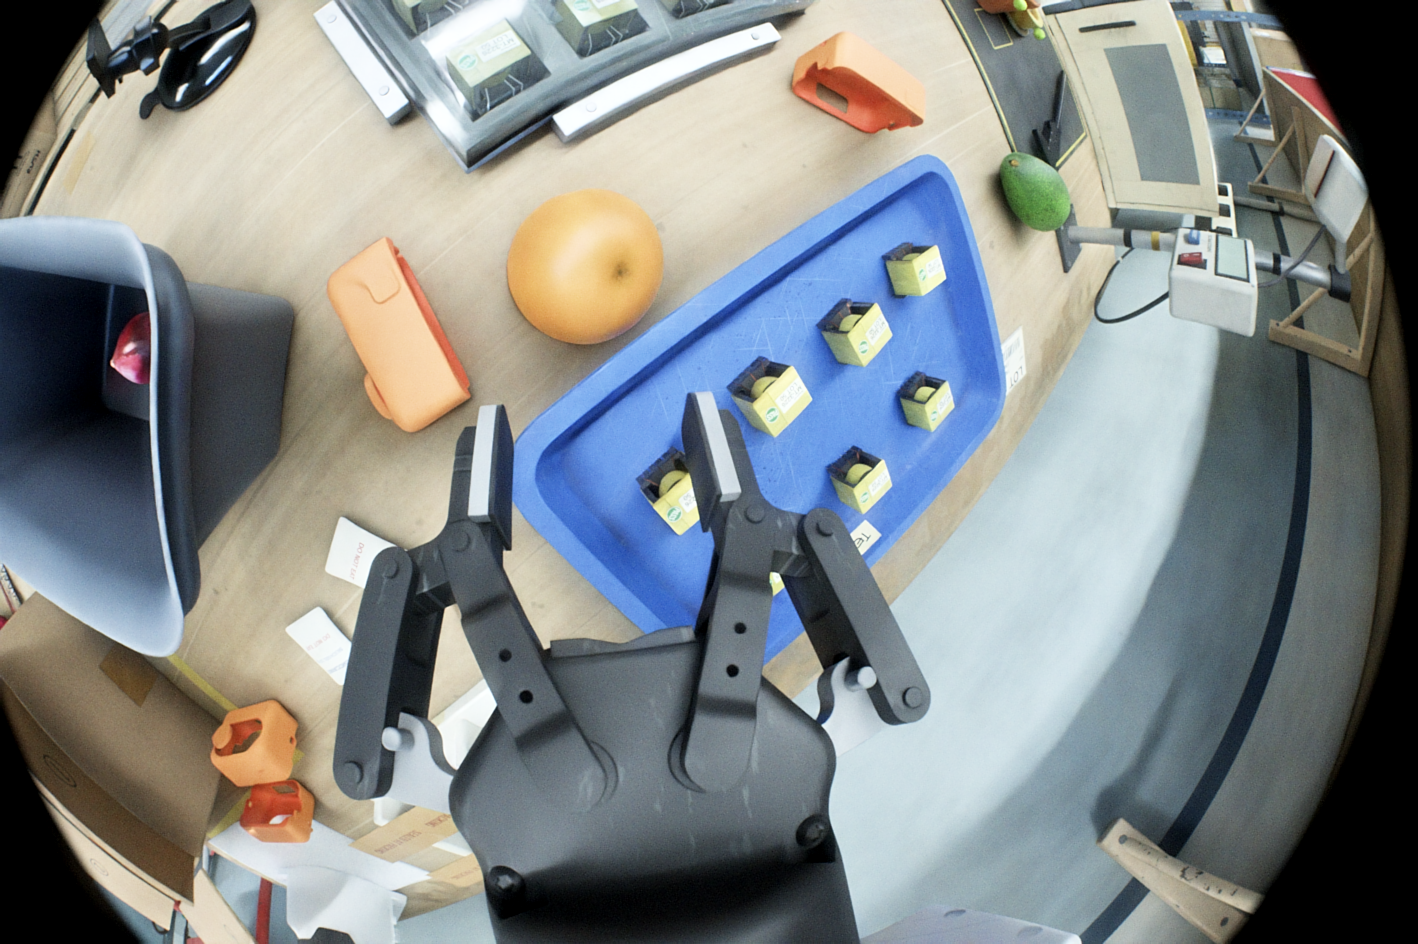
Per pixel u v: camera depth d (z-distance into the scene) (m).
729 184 0.231
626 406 0.246
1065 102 0.339
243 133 0.112
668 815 0.067
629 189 0.212
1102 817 0.153
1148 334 0.404
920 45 0.243
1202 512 0.236
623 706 0.079
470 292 0.198
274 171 0.131
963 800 0.247
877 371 0.311
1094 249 0.442
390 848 0.211
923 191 0.267
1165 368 0.356
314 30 0.106
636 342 0.208
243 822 0.152
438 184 0.174
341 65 0.125
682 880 0.057
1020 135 0.313
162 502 0.058
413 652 0.092
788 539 0.111
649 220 0.172
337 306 0.130
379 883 0.283
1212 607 0.182
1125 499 0.320
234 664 0.181
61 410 0.062
